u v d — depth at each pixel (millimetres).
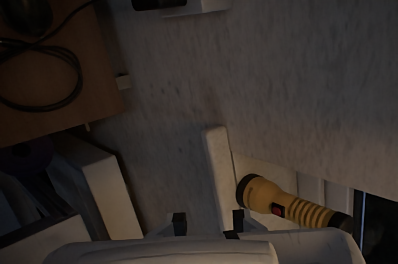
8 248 561
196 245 102
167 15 375
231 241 105
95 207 786
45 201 690
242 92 404
